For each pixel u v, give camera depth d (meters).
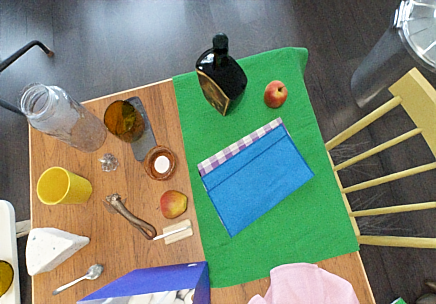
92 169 0.601
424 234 1.228
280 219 0.556
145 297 0.492
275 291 0.493
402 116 1.382
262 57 0.657
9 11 1.656
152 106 0.636
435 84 1.010
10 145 1.419
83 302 0.344
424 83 0.509
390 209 0.657
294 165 0.579
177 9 1.613
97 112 0.638
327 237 0.544
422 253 1.207
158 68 1.510
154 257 0.546
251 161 0.584
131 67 1.518
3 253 0.569
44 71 1.532
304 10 1.578
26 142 1.420
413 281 1.178
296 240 0.544
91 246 0.557
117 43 1.565
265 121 0.614
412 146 1.338
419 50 0.939
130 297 0.510
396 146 1.341
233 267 0.535
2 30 1.620
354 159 0.739
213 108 0.628
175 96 0.641
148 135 0.595
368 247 1.222
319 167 0.580
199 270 0.439
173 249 0.549
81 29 1.600
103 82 1.500
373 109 1.335
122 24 1.599
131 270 0.542
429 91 0.504
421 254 1.206
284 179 0.571
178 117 0.627
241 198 0.564
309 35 1.531
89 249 0.555
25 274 1.245
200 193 0.576
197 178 0.585
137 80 1.495
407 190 1.282
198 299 0.385
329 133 1.372
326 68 1.471
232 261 0.538
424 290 1.167
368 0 1.580
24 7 1.660
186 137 0.611
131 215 0.560
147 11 1.618
